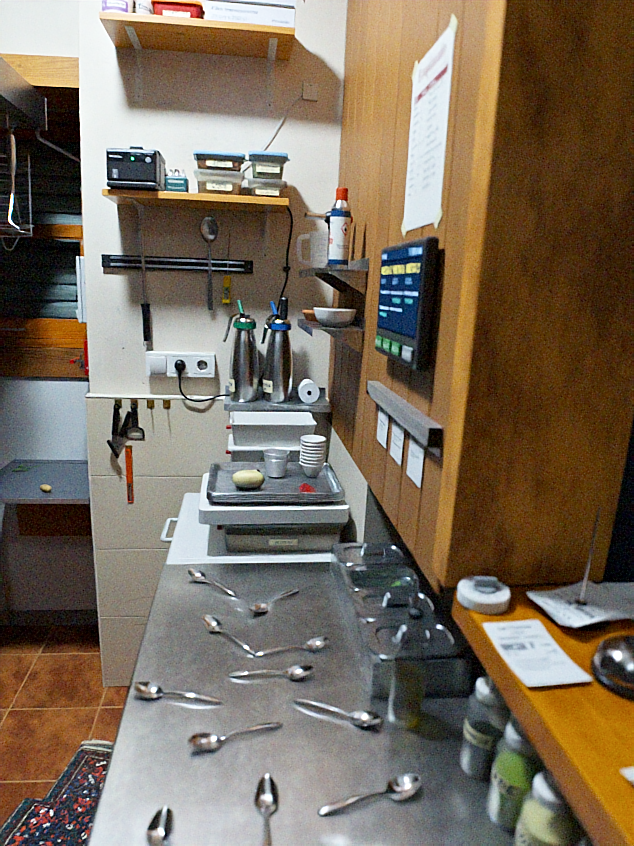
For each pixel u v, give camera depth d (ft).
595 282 2.391
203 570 4.375
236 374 6.074
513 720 2.316
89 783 5.612
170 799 2.379
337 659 3.387
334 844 2.219
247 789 2.454
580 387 2.503
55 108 6.703
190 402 6.373
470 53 2.522
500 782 2.270
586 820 1.587
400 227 3.673
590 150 2.249
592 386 2.509
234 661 3.324
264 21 5.078
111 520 6.598
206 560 4.673
